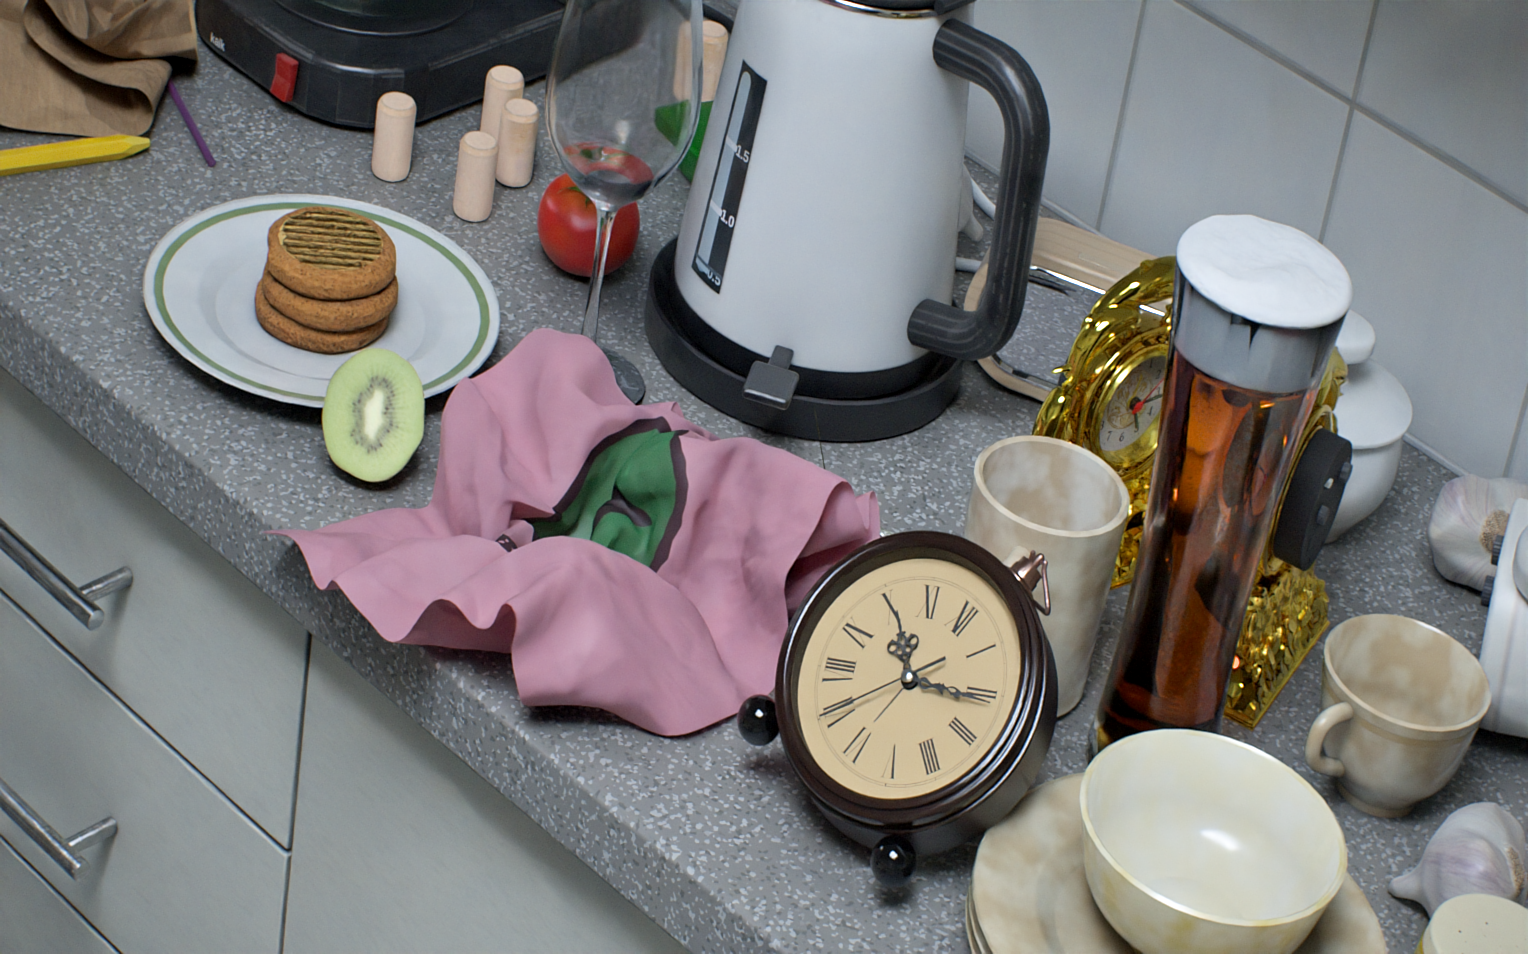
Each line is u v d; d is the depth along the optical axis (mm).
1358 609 1866
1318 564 1893
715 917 1602
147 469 1819
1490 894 1616
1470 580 1885
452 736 1700
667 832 1623
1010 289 1849
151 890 1972
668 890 1619
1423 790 1703
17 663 2007
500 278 1974
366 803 1806
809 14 1824
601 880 1691
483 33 2107
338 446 1784
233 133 2049
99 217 1952
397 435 1785
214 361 1830
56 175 1979
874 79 1829
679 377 1918
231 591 1839
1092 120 2109
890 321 1892
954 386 1949
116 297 1891
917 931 1599
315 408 1842
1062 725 1740
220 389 1840
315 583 1744
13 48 2014
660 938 1672
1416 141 1953
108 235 1939
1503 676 1738
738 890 1600
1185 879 1606
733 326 1897
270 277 1871
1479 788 1759
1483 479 1888
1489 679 1741
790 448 1891
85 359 1840
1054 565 1687
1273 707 1783
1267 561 1752
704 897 1603
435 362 1869
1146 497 1844
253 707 1854
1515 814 1747
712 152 1895
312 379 1838
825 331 1882
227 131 2049
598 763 1653
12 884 2078
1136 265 1943
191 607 1869
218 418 1819
